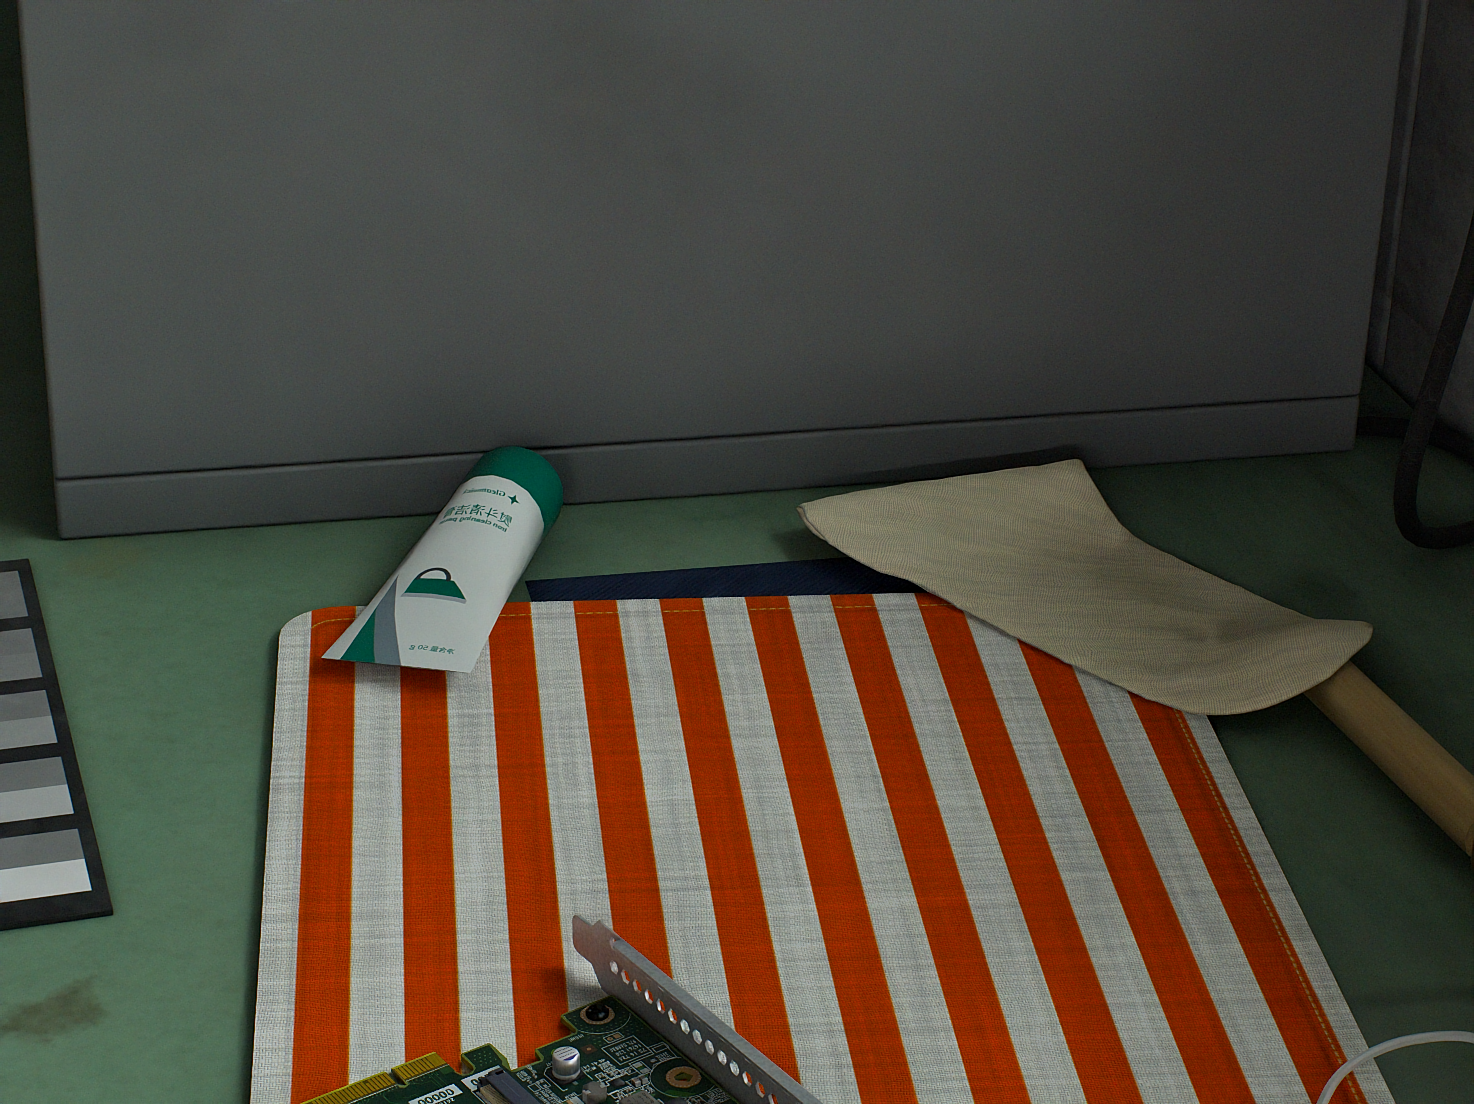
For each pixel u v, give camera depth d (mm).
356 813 799
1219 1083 703
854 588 929
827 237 955
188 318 922
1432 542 952
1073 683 873
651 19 913
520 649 882
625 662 877
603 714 849
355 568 933
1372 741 832
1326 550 963
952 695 864
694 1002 693
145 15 880
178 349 926
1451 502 997
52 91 884
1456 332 907
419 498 964
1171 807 813
